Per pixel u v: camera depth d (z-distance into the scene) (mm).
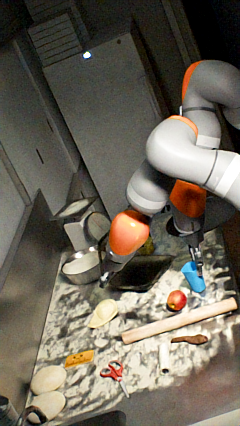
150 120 4217
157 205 2052
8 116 3230
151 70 4627
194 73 2188
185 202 2207
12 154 3082
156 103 4170
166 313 2339
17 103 3545
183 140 1883
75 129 4255
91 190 4418
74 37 4034
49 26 4014
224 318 2177
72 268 2761
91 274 2743
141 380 2059
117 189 4422
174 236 2850
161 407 1914
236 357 1980
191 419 1823
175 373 2025
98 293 2665
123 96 4157
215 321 2182
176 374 2019
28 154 3327
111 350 2268
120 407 1985
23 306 2469
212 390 1893
